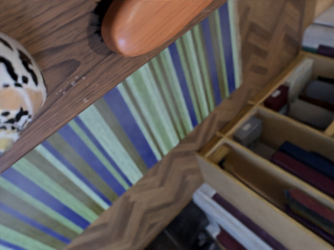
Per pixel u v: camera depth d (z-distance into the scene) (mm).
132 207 1984
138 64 274
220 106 2152
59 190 1430
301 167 1842
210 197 2521
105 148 1512
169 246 2789
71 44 218
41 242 1520
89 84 246
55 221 1517
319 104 2372
